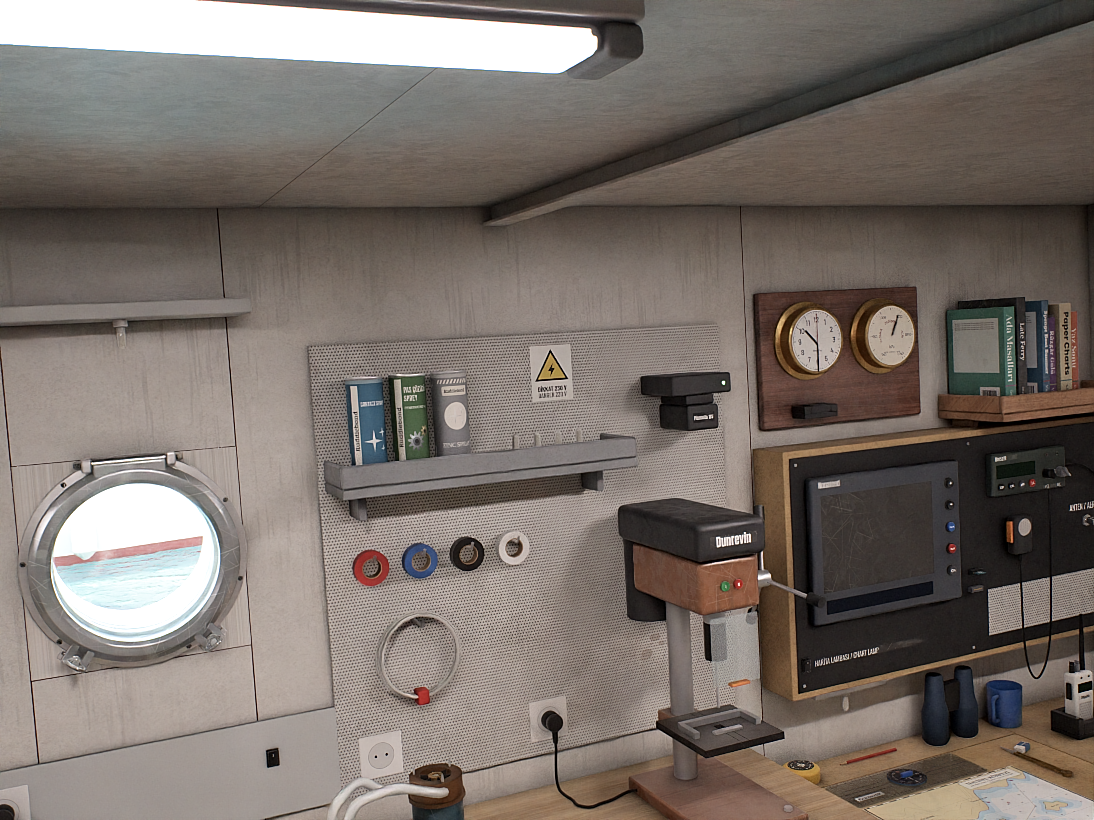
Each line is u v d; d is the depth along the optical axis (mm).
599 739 2226
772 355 2351
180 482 1838
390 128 1271
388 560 2022
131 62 924
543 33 782
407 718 2051
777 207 2366
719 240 2308
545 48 789
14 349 1755
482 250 2085
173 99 1066
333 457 1970
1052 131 1569
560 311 2159
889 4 881
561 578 2174
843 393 2436
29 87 988
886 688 2554
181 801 1885
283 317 1932
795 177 1911
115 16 666
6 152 1282
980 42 980
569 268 2163
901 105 1309
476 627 2102
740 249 2331
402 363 2017
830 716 2488
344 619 1992
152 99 1061
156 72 961
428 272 2041
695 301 2289
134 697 1855
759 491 2352
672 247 2260
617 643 2234
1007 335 2423
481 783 2131
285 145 1339
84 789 1818
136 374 1834
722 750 1902
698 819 1933
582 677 2203
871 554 2344
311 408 1960
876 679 2398
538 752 2169
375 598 2015
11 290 1750
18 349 1758
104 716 1836
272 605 1946
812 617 2299
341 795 1750
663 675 2283
